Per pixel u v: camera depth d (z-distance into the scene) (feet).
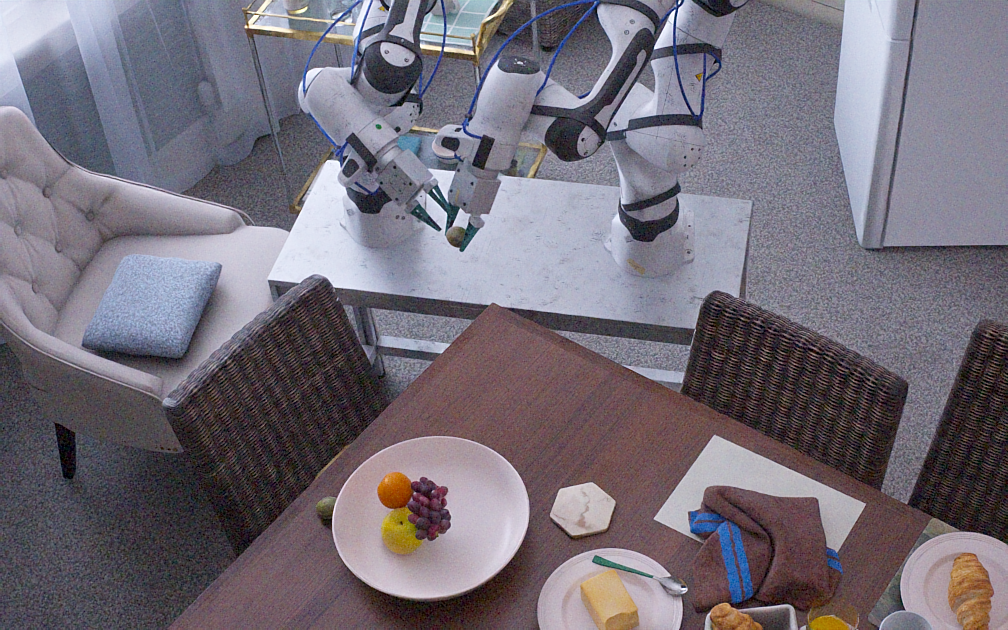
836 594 6.783
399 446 7.454
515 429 7.742
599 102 6.998
